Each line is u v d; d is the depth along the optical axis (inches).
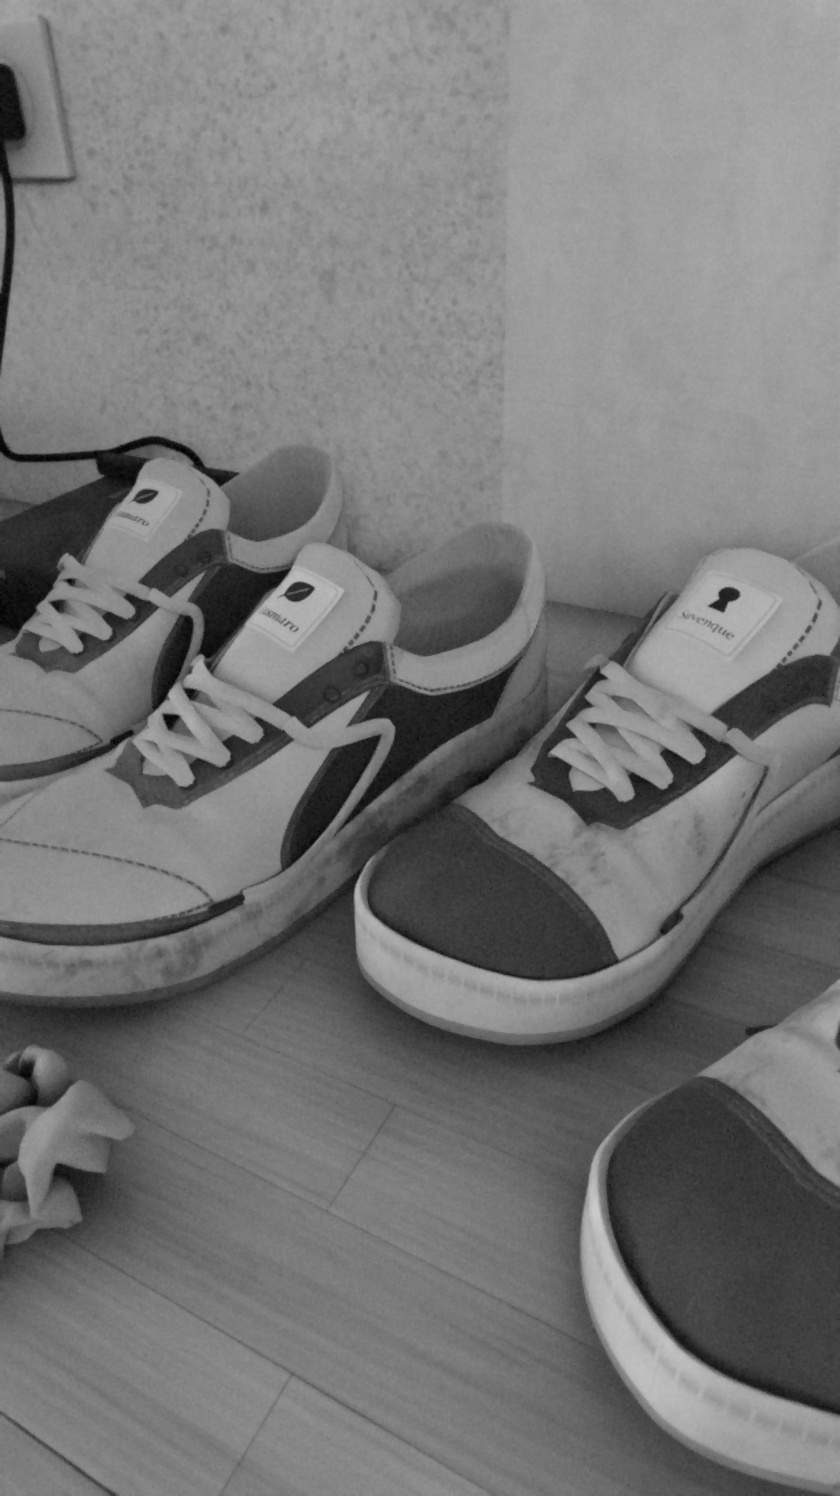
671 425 21.16
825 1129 9.38
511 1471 9.14
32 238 26.83
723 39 17.43
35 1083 12.15
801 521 20.86
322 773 14.49
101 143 24.37
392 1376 9.85
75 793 14.40
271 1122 12.34
